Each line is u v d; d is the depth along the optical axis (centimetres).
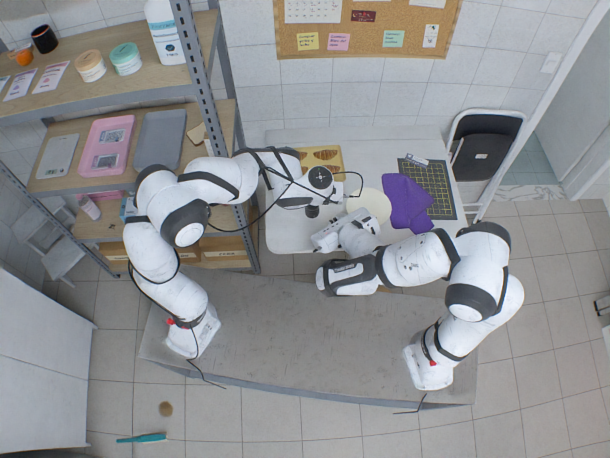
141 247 81.5
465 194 227.2
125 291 212.2
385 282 86.2
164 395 184.9
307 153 160.9
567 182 236.7
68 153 138.5
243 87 147.1
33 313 140.4
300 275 216.2
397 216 148.3
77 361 171.3
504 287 70.3
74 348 170.4
